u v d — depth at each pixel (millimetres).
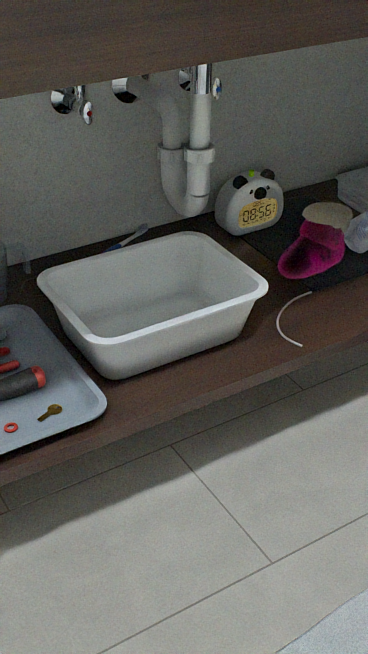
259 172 1615
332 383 1559
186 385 1228
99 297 1365
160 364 1258
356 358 1627
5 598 1141
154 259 1399
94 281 1350
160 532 1246
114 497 1304
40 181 1464
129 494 1310
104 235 1602
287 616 1126
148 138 1542
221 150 1653
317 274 1504
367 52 1732
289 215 1703
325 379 1568
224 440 1420
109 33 832
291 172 1790
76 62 828
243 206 1574
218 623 1115
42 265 1516
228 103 1602
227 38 912
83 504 1290
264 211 1615
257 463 1374
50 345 1279
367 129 1851
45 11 784
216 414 1477
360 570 1193
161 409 1181
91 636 1094
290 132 1729
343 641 1088
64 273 1316
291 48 967
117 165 1536
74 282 1331
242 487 1328
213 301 1401
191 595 1152
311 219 1462
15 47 786
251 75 1598
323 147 1805
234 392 1250
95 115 1456
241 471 1358
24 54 795
